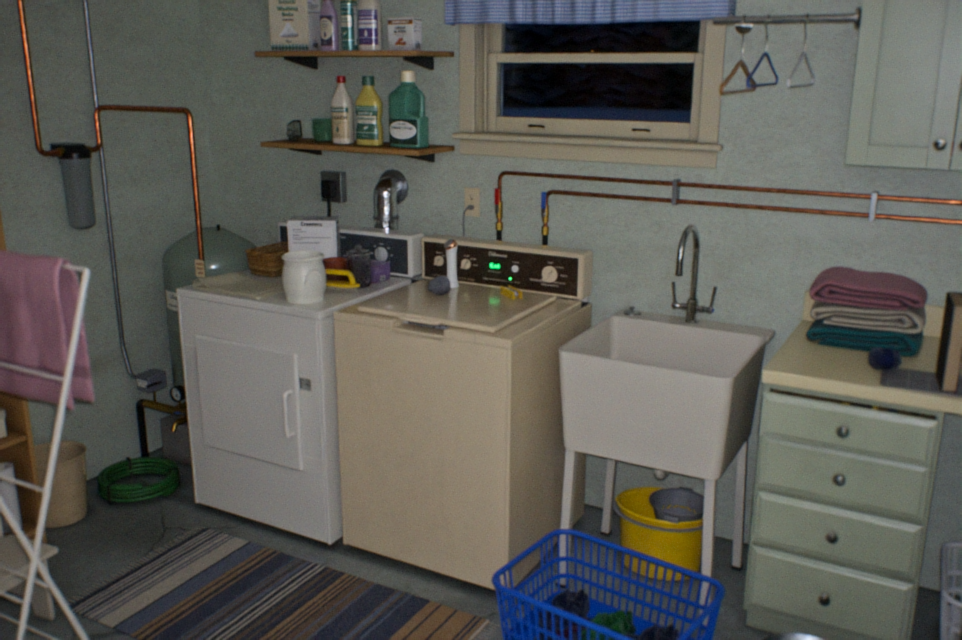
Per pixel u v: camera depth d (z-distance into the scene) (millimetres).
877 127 2577
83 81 3616
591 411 2863
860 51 2545
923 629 2885
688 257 3250
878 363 2526
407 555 3192
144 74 3869
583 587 2950
